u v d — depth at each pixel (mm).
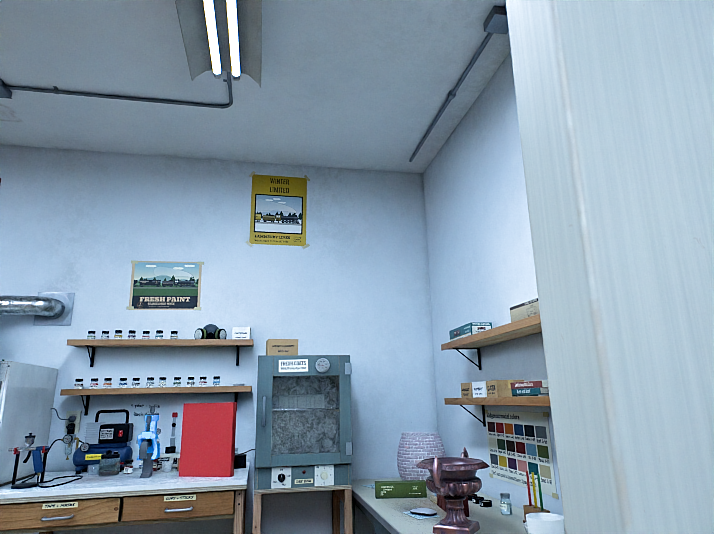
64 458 2726
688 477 180
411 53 2337
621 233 200
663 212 208
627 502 173
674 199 211
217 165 3302
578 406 196
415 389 3176
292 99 2671
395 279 3335
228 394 2960
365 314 3237
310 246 3282
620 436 178
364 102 2711
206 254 3142
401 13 2096
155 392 2741
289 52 2314
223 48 2211
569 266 204
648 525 172
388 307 3278
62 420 2769
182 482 2197
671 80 228
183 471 2378
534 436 2038
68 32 2172
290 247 3255
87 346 2778
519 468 2148
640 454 178
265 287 3159
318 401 2786
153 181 3195
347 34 2208
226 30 2106
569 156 207
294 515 2865
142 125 2894
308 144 3140
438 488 1736
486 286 2512
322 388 3042
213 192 3251
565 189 209
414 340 3255
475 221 2664
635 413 182
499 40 2267
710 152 223
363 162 3392
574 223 202
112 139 3040
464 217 2810
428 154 3301
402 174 3541
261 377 2558
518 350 2185
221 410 2401
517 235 2221
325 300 3210
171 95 2619
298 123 2902
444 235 3111
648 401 184
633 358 187
